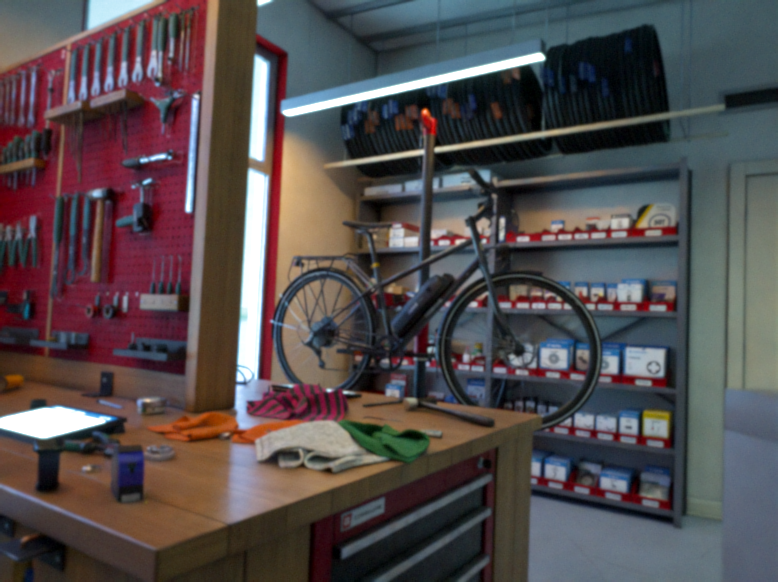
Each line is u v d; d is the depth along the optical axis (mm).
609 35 3358
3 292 2122
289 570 811
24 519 762
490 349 4029
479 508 1386
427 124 3224
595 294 3910
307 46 4403
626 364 3551
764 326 3453
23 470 883
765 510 325
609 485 3559
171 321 1578
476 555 1386
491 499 1433
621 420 3547
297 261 3182
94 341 1780
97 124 1852
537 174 4292
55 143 1993
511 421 1553
